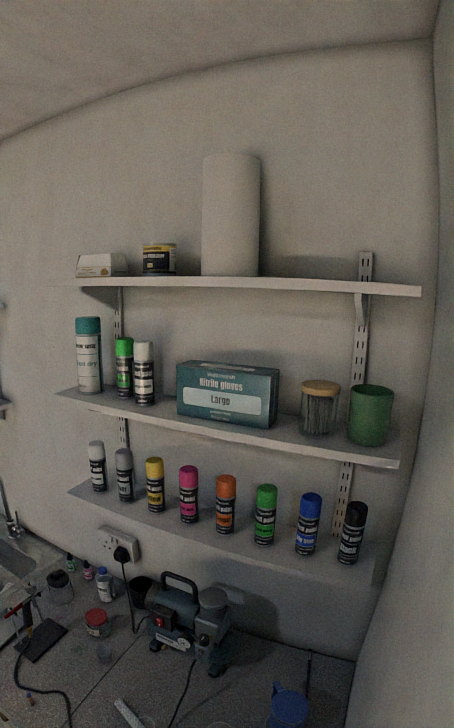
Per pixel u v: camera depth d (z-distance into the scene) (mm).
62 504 1240
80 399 869
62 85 768
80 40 593
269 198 755
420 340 687
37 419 1201
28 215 1057
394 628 438
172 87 789
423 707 213
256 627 991
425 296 668
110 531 1129
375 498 779
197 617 824
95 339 891
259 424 729
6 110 852
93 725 663
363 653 747
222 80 738
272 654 903
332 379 774
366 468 776
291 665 861
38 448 1232
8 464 1351
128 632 960
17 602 1001
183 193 832
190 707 728
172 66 731
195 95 771
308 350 784
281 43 630
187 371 766
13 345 1188
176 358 920
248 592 973
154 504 889
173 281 700
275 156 731
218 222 659
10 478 1368
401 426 731
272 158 735
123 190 896
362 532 695
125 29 573
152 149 842
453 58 366
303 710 648
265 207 763
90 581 1162
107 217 931
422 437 642
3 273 1153
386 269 690
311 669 843
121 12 523
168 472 999
